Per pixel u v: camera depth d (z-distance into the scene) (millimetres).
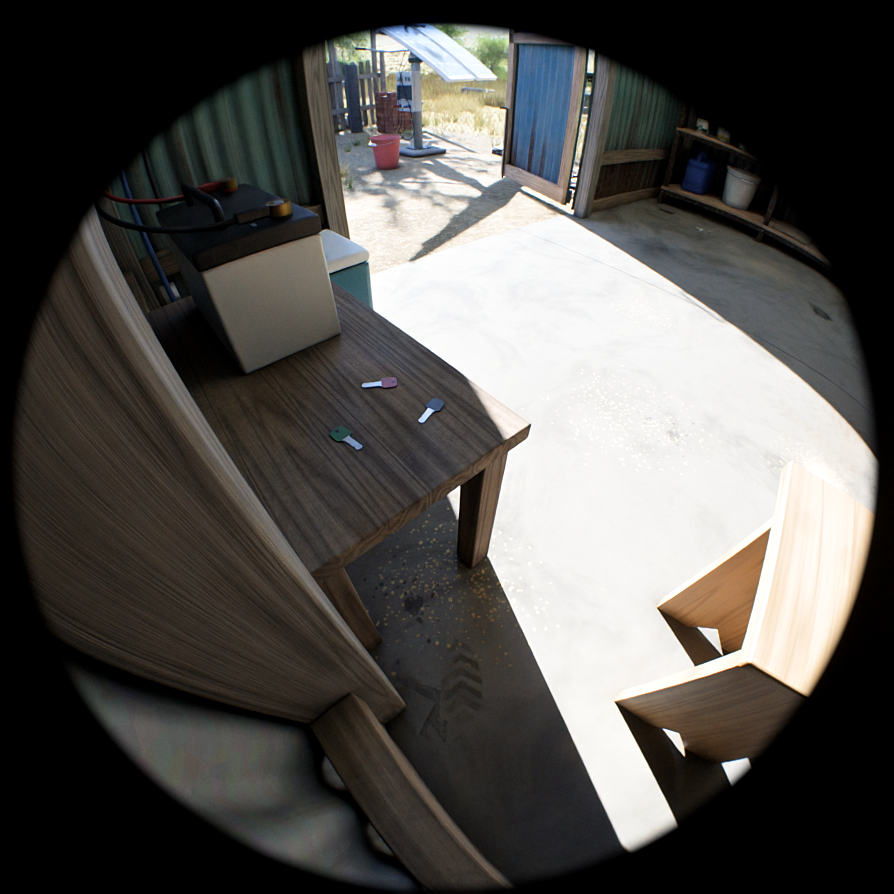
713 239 2117
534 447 1015
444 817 297
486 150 3684
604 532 851
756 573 525
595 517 876
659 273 1731
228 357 588
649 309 1497
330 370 561
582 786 548
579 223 2157
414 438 473
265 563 146
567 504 899
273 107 1014
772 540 382
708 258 1900
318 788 291
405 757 562
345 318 656
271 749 238
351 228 2098
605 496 913
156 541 105
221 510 115
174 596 123
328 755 303
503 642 703
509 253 1833
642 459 987
